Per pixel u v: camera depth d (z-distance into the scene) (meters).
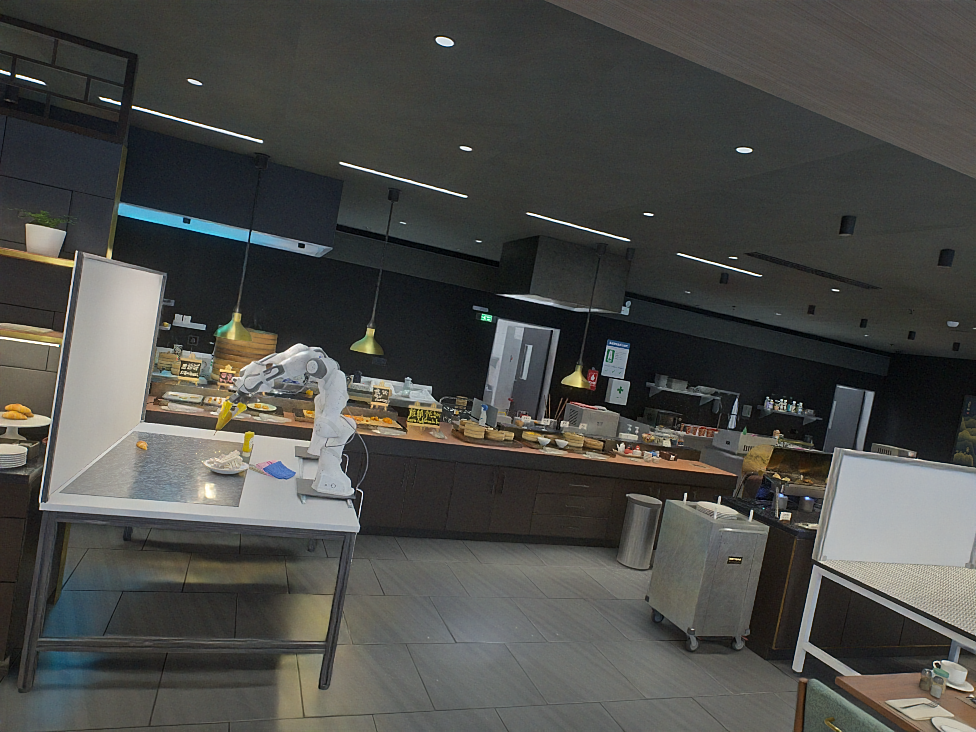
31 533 2.623
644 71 2.320
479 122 3.188
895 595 3.487
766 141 2.766
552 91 2.647
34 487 2.561
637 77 2.378
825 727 1.927
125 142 3.143
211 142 4.668
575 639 3.891
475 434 5.383
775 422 10.623
